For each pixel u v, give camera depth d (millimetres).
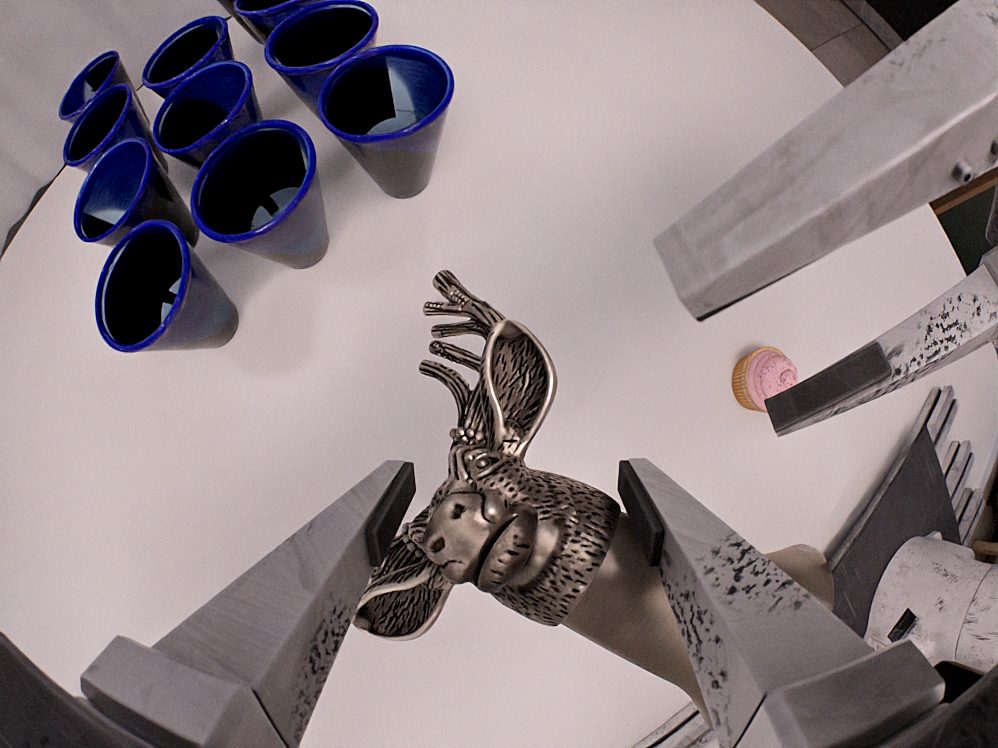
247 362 378
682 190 425
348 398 382
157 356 372
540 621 88
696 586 56
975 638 180
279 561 60
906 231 454
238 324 381
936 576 278
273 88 411
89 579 334
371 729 346
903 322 74
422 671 358
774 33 479
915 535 357
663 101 438
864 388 78
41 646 303
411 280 396
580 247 410
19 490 333
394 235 400
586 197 416
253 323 383
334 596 59
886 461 411
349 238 397
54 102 297
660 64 446
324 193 400
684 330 408
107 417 360
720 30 466
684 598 60
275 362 380
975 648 175
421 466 379
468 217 406
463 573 76
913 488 362
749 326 413
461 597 369
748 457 399
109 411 361
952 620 223
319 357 384
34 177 347
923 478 365
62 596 324
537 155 418
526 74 430
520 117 422
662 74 444
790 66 471
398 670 356
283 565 59
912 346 72
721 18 471
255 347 380
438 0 439
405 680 356
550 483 95
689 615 57
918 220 460
